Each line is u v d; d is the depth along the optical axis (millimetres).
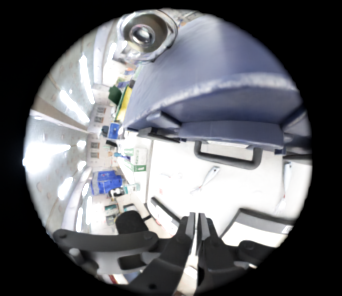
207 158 123
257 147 65
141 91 80
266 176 75
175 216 220
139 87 92
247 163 76
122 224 573
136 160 343
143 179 407
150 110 57
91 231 3125
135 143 523
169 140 131
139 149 352
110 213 6569
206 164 175
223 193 137
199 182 184
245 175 108
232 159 94
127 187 381
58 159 1654
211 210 148
